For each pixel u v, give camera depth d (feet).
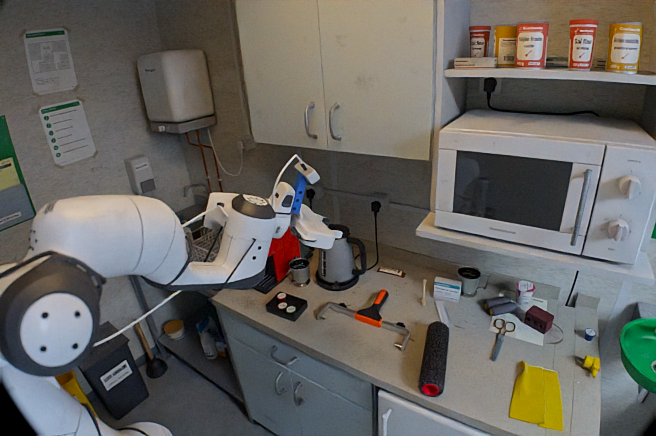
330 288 4.272
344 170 4.887
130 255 1.324
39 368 0.843
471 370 3.047
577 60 2.287
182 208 7.146
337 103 3.316
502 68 2.725
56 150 4.925
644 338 3.053
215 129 6.130
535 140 2.263
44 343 0.853
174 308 7.294
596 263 2.304
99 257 1.212
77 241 1.146
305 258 4.497
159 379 6.381
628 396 3.685
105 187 5.705
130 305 6.383
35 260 0.998
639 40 2.057
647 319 3.047
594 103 3.014
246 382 4.820
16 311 0.823
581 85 3.024
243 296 4.280
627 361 2.705
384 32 2.837
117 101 5.653
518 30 2.490
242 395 5.229
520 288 3.719
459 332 3.505
